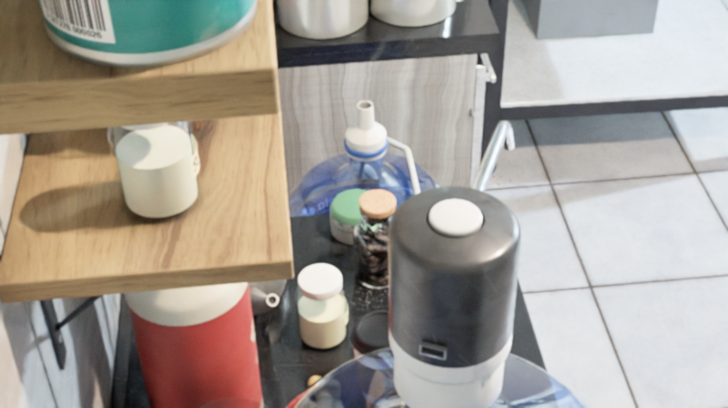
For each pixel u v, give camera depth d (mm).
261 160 861
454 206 592
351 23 1872
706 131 3082
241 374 1140
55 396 921
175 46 351
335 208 1443
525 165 2976
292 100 1921
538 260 2680
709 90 2824
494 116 2821
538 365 1286
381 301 1374
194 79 353
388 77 1911
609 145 3040
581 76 2888
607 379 2379
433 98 1950
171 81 352
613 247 2711
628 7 2990
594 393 2349
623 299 2569
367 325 1197
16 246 787
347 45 1861
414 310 594
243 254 776
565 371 2399
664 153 3006
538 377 1272
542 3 2963
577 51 2985
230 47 362
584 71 2906
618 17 3008
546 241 2734
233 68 353
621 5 2985
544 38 3035
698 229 2757
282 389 1265
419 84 1927
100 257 776
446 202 595
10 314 799
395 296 605
